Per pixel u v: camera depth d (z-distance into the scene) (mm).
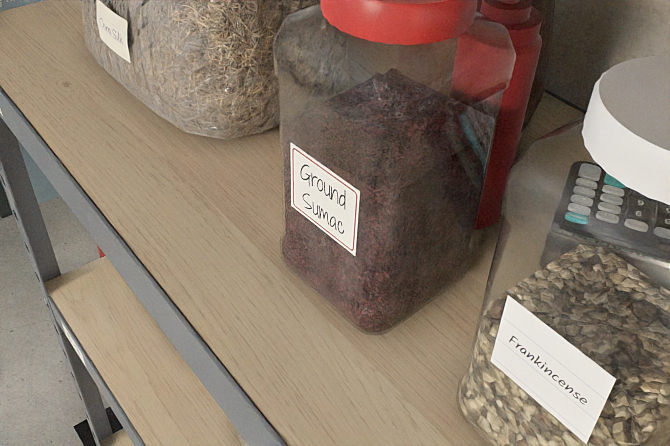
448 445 413
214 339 467
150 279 505
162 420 898
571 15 671
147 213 560
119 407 909
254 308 488
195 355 483
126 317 1023
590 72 679
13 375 2136
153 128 649
